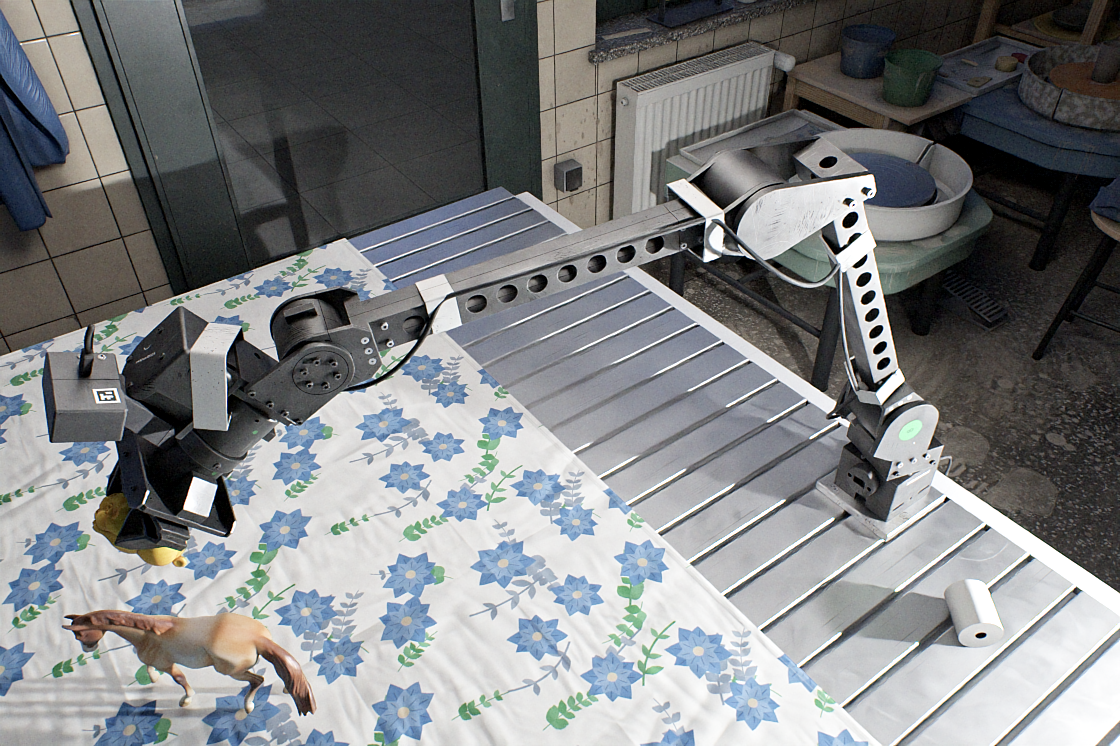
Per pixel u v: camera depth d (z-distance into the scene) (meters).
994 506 2.272
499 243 1.676
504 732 0.943
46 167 1.947
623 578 1.090
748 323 2.863
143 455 0.741
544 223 1.737
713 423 1.298
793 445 1.262
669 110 2.745
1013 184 3.529
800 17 3.058
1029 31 3.519
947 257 2.410
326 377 0.717
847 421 1.303
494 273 0.754
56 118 1.876
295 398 0.718
